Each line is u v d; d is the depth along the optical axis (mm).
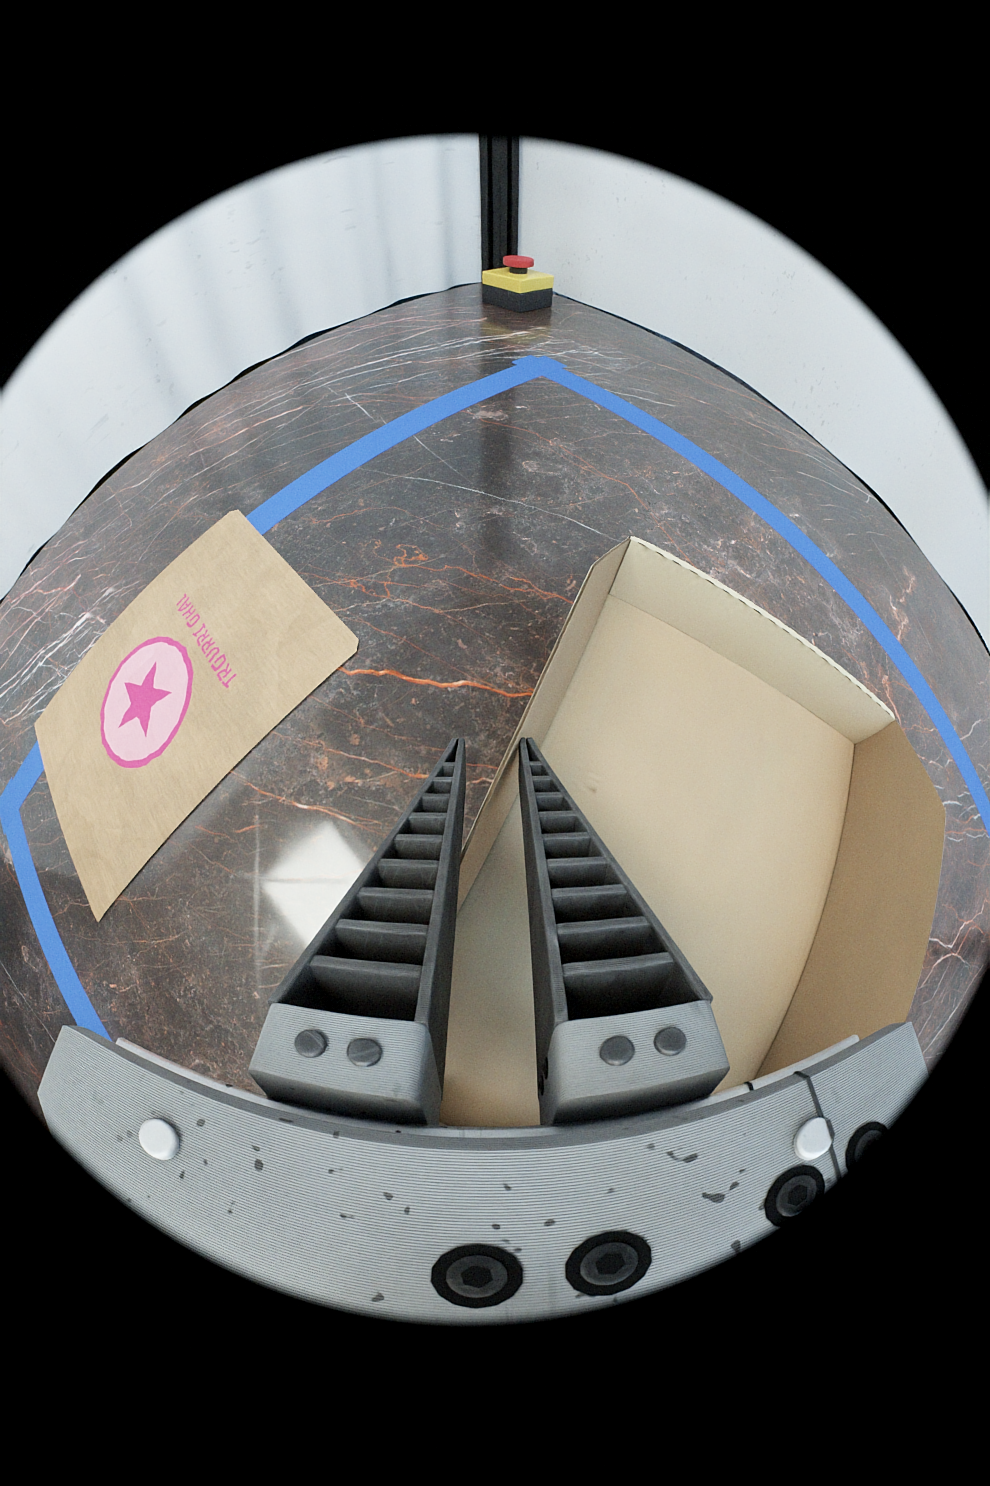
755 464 324
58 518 327
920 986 167
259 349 395
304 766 239
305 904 215
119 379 275
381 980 64
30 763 242
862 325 182
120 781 236
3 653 283
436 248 397
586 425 330
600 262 375
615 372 370
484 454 315
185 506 316
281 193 207
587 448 319
